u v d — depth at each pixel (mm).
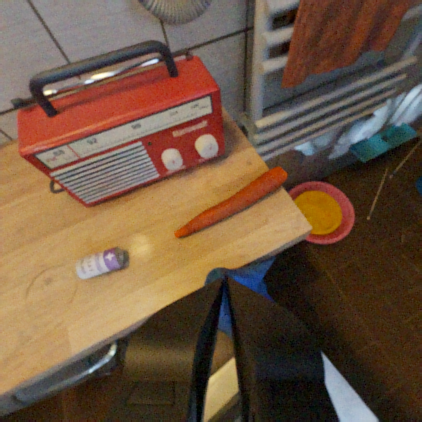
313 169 1129
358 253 1093
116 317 261
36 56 324
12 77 330
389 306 986
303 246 1122
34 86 212
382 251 1092
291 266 1083
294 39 376
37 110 246
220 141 322
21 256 299
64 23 310
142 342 64
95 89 257
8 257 299
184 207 319
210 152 306
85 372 330
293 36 372
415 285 1018
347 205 1086
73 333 256
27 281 284
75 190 284
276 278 1062
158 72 265
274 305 91
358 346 928
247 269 240
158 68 268
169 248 294
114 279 280
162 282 275
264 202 316
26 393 479
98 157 259
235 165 346
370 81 581
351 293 1017
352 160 1285
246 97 561
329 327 963
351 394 232
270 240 292
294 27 360
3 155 379
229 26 410
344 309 991
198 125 281
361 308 989
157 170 318
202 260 285
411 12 458
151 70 267
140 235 304
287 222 301
